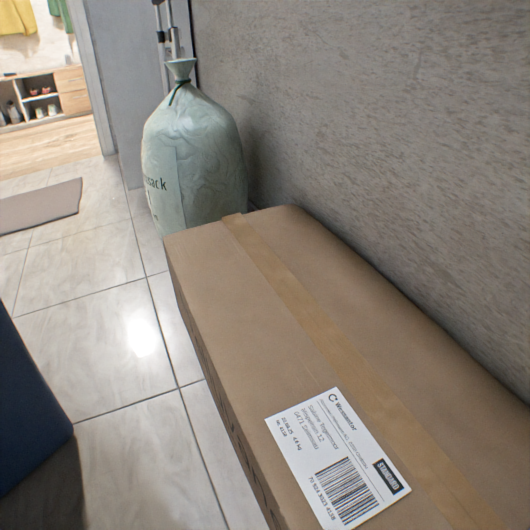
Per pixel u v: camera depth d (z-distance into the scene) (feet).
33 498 1.631
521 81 1.016
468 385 1.368
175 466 1.805
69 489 1.675
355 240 2.244
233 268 2.122
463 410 1.278
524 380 1.293
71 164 6.237
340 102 1.968
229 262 2.174
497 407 1.269
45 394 1.652
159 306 2.885
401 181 1.709
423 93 1.407
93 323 2.740
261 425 1.300
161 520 1.568
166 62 2.601
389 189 1.810
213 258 2.215
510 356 1.338
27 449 1.638
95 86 5.681
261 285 1.982
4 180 5.905
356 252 2.270
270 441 1.244
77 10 4.972
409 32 1.360
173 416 2.064
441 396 1.342
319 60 2.019
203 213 2.918
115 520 1.559
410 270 1.828
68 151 7.044
